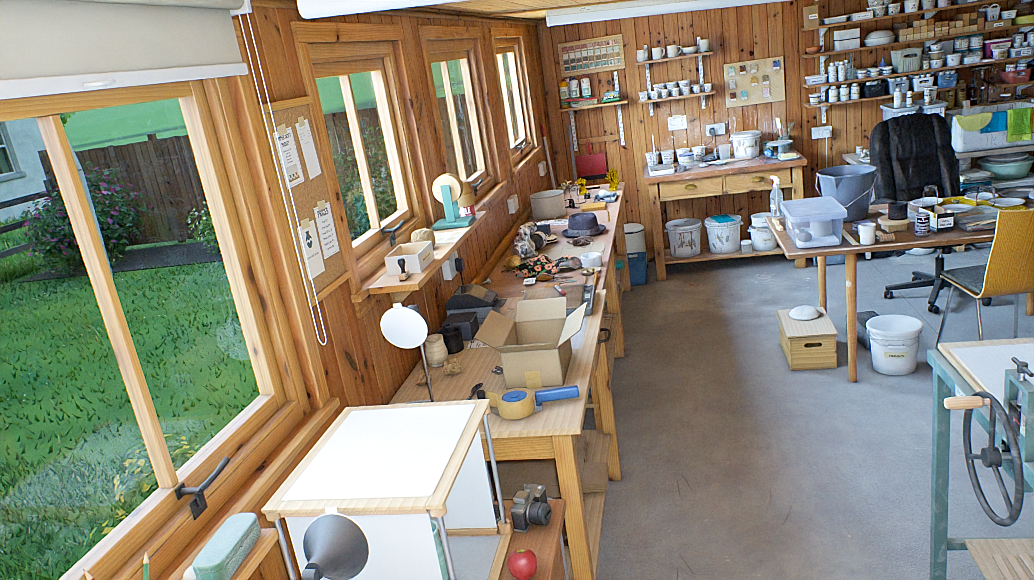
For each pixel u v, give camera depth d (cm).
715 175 569.4
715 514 306.9
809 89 594.1
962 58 552.6
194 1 148.3
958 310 463.3
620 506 321.9
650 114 619.7
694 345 472.7
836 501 303.2
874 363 404.2
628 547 295.3
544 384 234.8
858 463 325.8
